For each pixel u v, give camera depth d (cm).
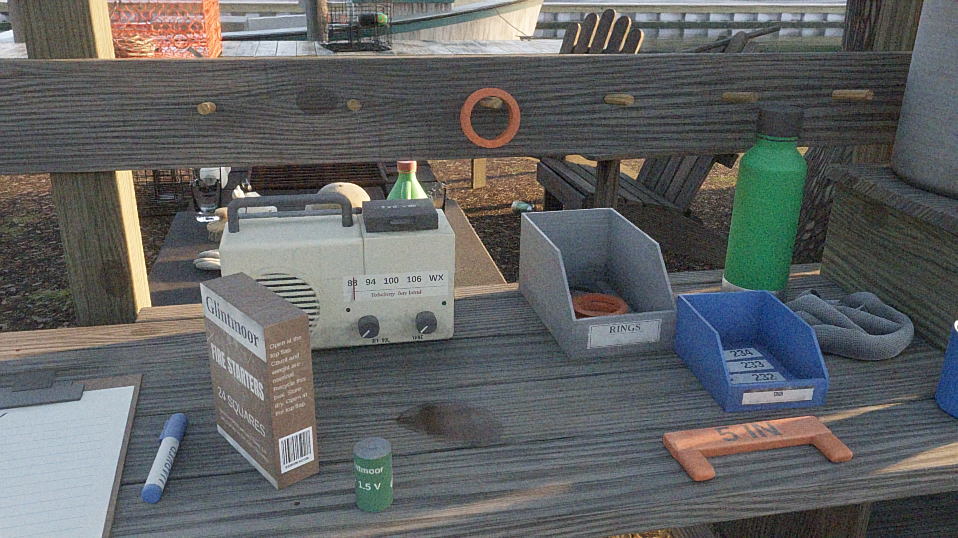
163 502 74.1
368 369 97.9
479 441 84.0
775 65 117.8
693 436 83.1
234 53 787.5
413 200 104.5
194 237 215.6
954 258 101.5
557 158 355.0
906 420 89.3
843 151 337.1
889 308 107.4
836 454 81.0
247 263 95.2
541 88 111.9
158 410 88.6
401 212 99.7
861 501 80.8
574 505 74.7
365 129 109.0
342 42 885.2
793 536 109.4
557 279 103.6
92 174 106.1
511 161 499.5
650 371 98.6
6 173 101.8
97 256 110.1
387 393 93.3
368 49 818.7
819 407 91.6
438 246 99.4
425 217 99.6
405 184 176.4
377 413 88.8
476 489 76.7
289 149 107.9
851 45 337.2
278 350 71.4
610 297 112.3
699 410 90.5
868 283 117.7
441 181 456.5
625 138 117.2
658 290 106.2
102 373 95.9
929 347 105.9
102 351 101.0
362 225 101.5
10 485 75.2
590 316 106.8
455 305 115.7
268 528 71.1
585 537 75.1
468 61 108.5
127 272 111.7
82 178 106.0
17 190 426.4
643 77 114.3
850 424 88.3
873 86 122.3
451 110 110.4
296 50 887.4
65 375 95.3
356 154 110.0
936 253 104.4
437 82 108.7
